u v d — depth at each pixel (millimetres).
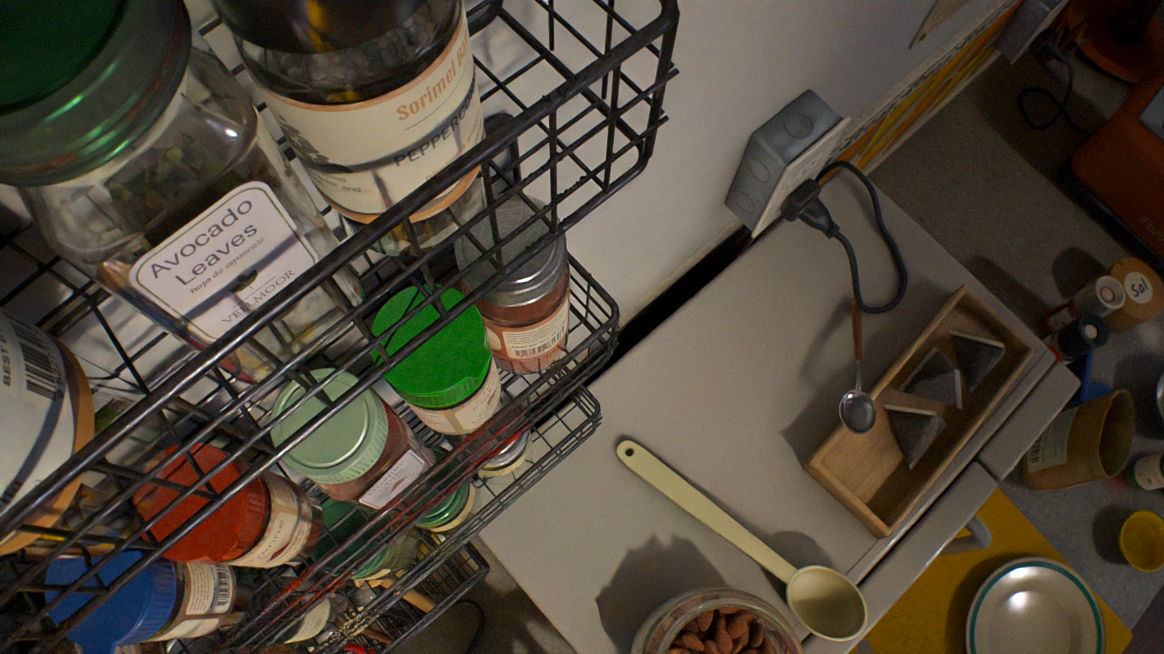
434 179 146
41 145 94
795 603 596
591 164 397
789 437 650
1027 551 909
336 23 118
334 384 280
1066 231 1067
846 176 739
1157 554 892
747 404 660
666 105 406
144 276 126
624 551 617
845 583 587
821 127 563
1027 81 1156
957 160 1102
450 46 143
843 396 628
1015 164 1103
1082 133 1127
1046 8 931
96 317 215
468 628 878
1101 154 985
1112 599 893
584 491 634
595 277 561
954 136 1116
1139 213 993
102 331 222
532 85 296
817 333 683
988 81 1153
